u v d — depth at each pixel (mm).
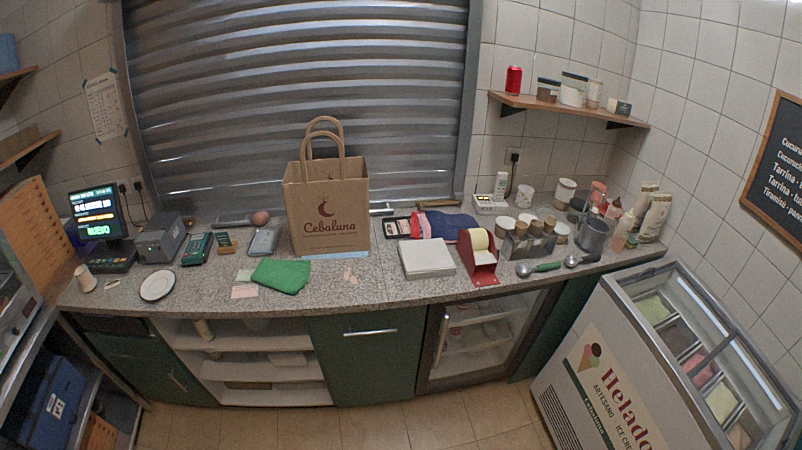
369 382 1184
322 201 921
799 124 353
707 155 829
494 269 962
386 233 1146
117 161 975
